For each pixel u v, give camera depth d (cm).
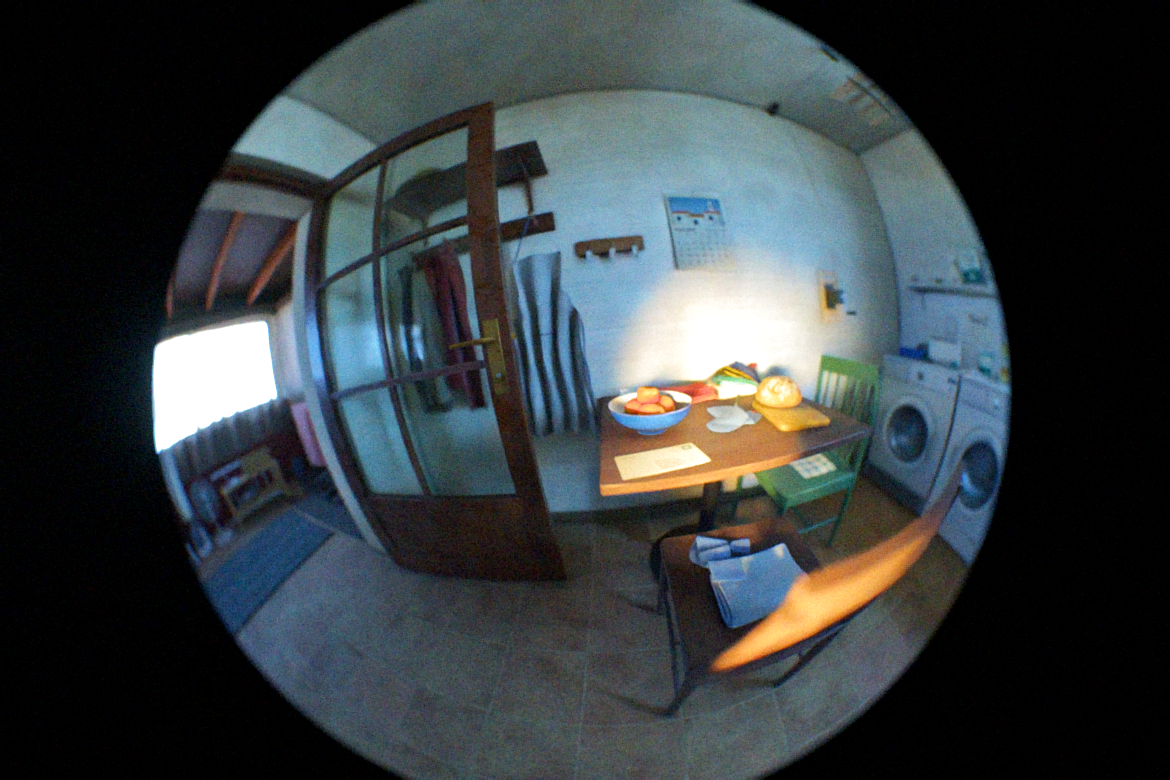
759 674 32.0
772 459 43.8
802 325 99.0
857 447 111.6
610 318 107.6
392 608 68.6
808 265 90.1
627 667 50.8
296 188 36.0
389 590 78.8
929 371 43.8
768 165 76.9
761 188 82.5
